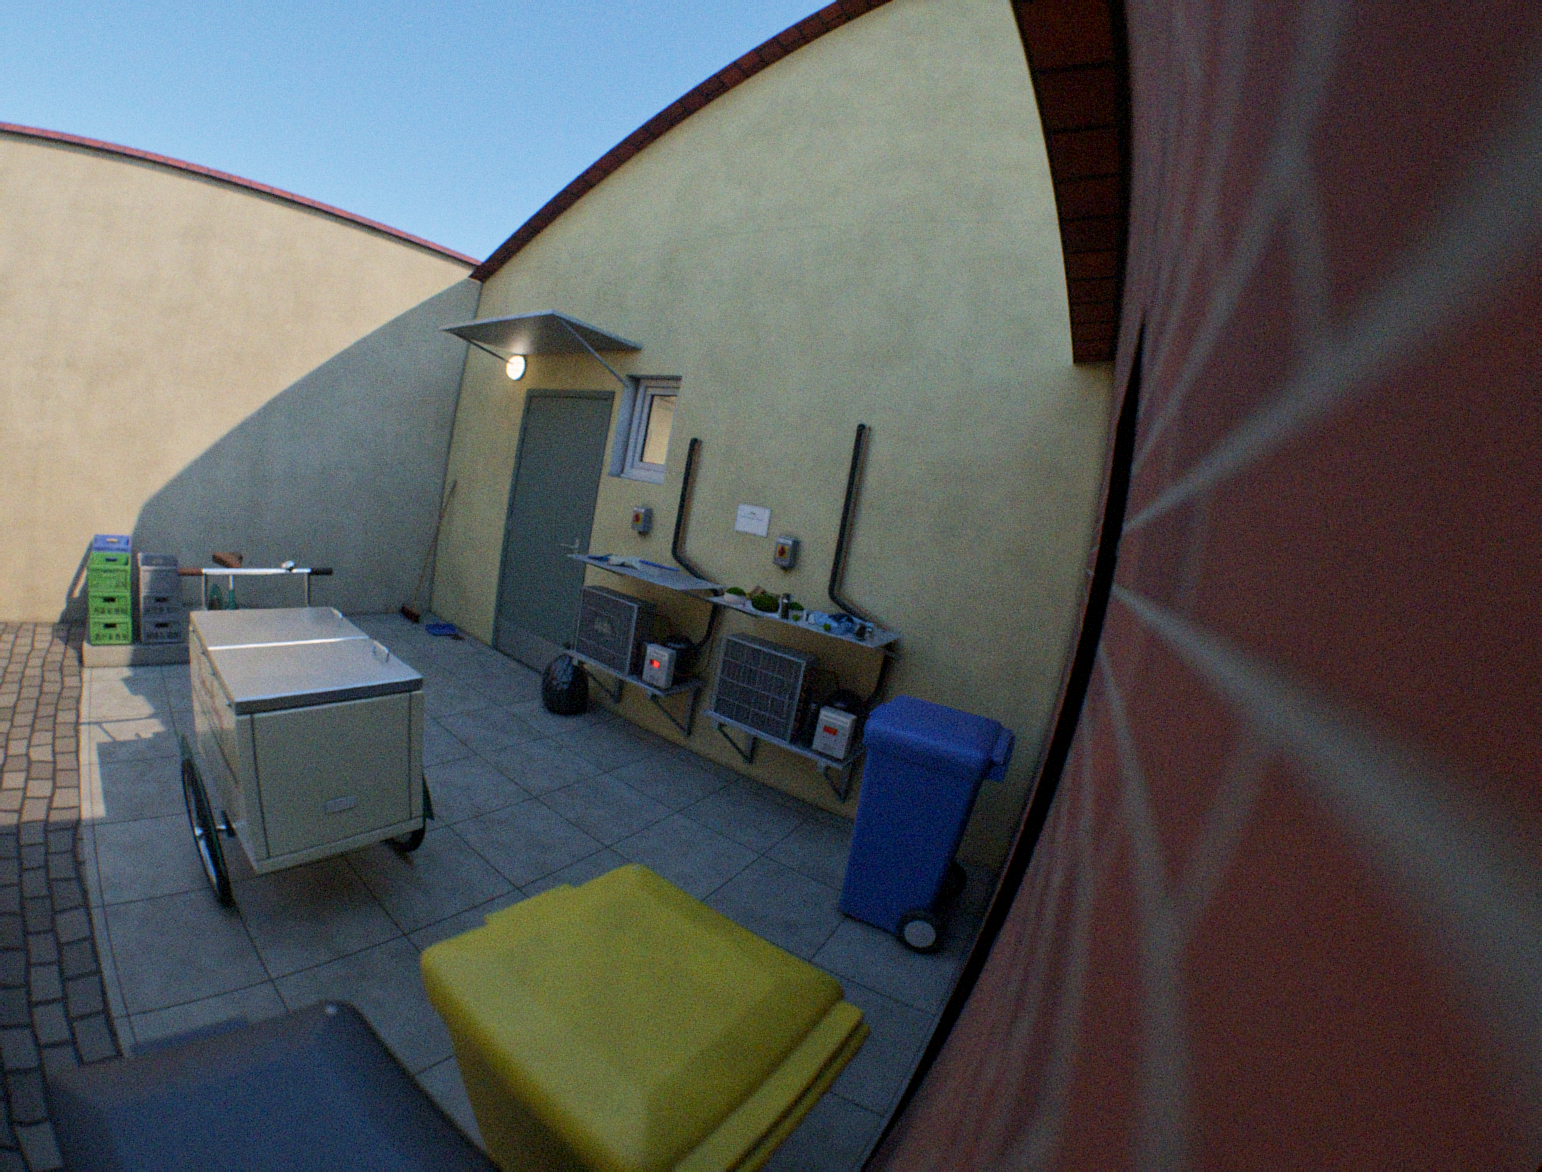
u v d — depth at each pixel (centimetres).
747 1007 66.8
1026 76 244.0
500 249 462.0
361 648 167.5
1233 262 17.7
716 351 350.1
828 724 259.0
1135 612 40.4
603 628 338.9
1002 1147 14.2
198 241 276.2
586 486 406.8
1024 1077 17.9
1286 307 11.6
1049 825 64.2
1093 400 237.0
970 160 265.4
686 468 353.5
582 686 371.0
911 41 279.7
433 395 485.4
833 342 308.8
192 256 276.0
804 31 310.2
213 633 139.7
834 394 308.1
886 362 292.5
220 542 344.2
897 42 284.7
